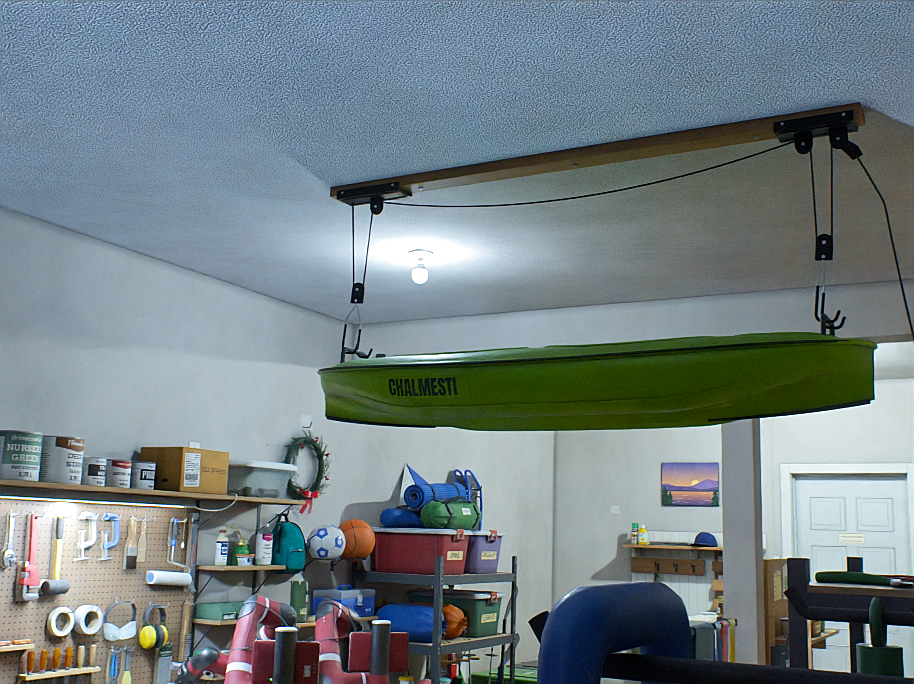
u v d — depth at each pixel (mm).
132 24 2606
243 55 2757
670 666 428
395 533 6108
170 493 4493
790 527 7823
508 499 8040
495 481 7863
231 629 5197
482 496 7662
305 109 3098
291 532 5475
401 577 5931
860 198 3731
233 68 2837
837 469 7735
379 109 3081
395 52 2712
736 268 4733
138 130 3305
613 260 4664
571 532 8671
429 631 5881
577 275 4951
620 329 5478
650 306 5420
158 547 4735
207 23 2588
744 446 5080
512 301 5542
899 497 7600
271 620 4237
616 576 8419
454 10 2485
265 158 3519
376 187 3683
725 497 5080
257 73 2864
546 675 384
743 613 4943
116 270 4675
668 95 2921
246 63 2804
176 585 4774
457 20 2533
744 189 3675
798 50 2631
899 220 3967
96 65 2846
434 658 5737
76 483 4133
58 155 3554
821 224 4047
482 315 5896
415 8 2482
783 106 2969
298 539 5497
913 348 6486
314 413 5912
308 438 5772
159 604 4719
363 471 6312
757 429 5154
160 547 4746
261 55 2754
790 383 2816
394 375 3226
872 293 4899
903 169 3432
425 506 6115
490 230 4266
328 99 3021
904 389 7626
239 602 5129
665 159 3411
